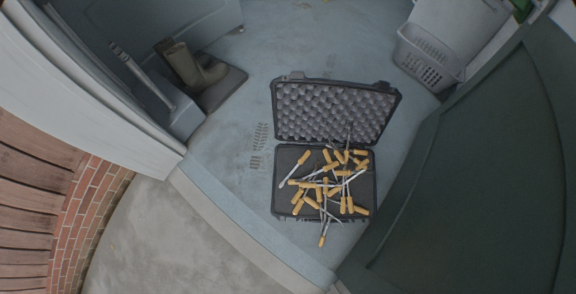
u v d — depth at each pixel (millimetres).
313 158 823
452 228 330
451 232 325
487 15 433
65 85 223
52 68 154
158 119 809
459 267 237
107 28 496
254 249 845
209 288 791
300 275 810
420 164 702
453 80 827
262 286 797
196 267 818
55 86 194
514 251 128
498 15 356
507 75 265
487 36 556
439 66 820
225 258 833
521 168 176
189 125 913
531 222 114
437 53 975
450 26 753
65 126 287
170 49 701
